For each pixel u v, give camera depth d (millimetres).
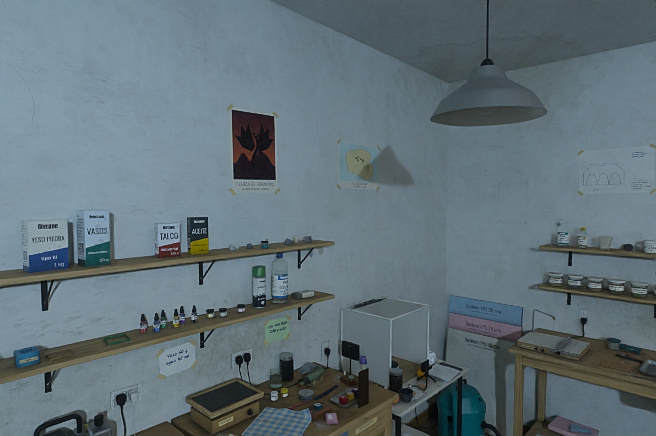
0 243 1425
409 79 3183
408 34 2612
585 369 2469
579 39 2646
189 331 1735
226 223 2065
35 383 1513
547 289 2951
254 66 2151
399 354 2890
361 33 2609
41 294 1510
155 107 1790
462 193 3577
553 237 3108
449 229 3672
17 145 1448
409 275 3285
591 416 2988
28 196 1477
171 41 1830
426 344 2742
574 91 2975
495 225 3397
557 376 3129
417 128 3289
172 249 1747
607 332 2900
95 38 1612
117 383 1719
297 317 2435
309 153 2455
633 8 2228
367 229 2879
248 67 2124
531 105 1100
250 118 2143
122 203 1707
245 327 2171
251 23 2128
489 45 2768
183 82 1877
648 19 2354
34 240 1391
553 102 3070
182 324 1824
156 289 1823
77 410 1615
